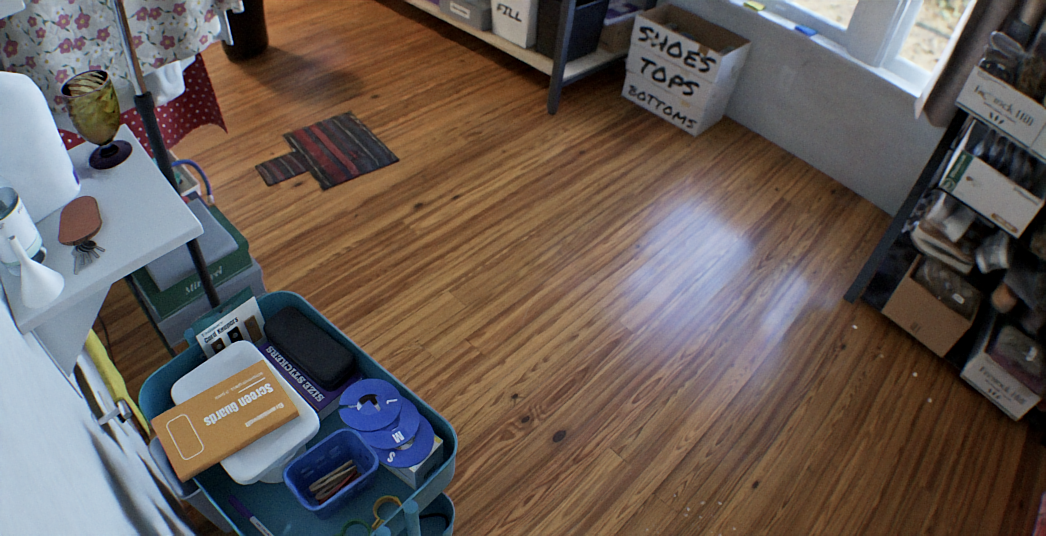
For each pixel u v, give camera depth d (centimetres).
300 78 281.8
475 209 227.2
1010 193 153.7
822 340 198.7
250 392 79.5
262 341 97.0
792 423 174.8
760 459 165.7
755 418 175.3
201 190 221.4
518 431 166.6
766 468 163.7
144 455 130.8
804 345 196.5
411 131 257.8
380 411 83.4
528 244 217.2
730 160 266.7
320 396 88.6
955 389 187.6
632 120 280.3
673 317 200.1
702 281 212.8
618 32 281.8
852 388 185.3
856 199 258.3
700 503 155.3
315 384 89.9
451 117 267.6
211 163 232.9
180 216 83.3
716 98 268.6
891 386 186.9
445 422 82.5
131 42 95.8
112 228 80.3
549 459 161.5
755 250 226.8
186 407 76.3
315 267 200.4
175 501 131.2
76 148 92.3
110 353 167.5
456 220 222.2
